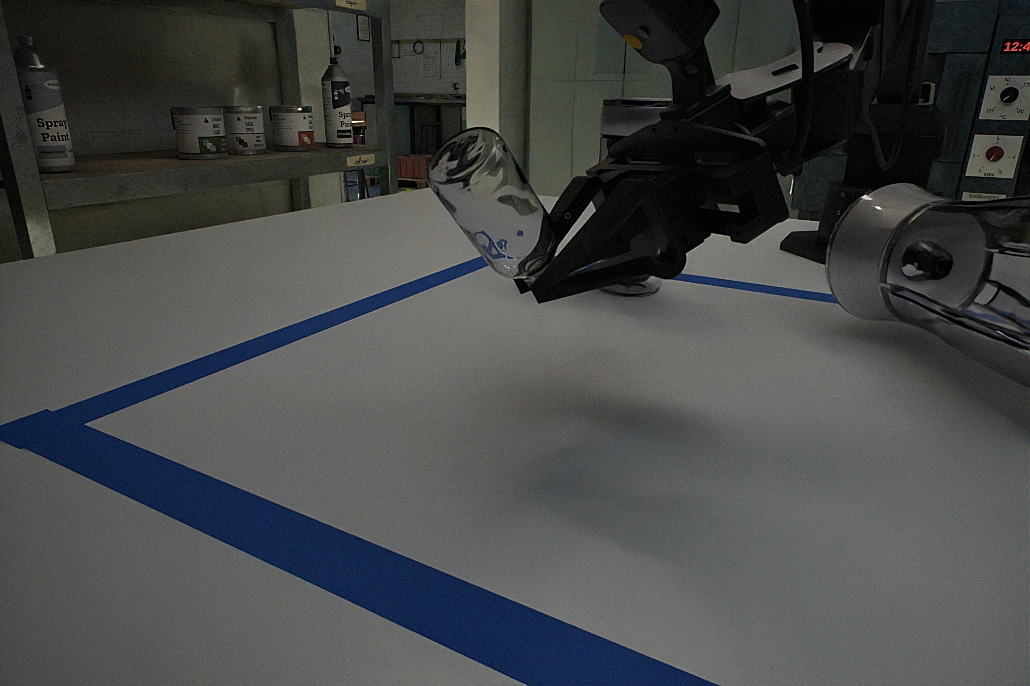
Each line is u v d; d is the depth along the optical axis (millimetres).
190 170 1228
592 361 488
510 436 379
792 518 310
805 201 2086
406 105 9444
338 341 519
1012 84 1782
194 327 544
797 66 378
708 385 450
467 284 677
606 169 420
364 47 9053
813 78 355
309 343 513
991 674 227
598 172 428
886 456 365
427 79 9257
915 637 242
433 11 8915
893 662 231
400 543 288
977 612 255
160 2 1464
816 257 789
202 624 243
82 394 423
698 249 847
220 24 1619
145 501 314
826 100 388
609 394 434
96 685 218
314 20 1873
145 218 1535
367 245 841
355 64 8959
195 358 482
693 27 339
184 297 621
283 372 460
